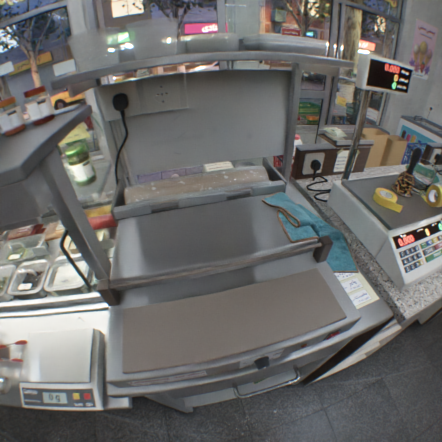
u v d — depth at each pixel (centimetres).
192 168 287.0
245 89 59.8
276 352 33.5
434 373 88.6
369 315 41.9
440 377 85.7
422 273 43.2
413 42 168.5
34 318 59.8
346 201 60.5
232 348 32.4
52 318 60.6
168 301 39.2
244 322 35.7
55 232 92.7
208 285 42.8
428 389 82.8
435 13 143.9
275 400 96.1
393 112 228.0
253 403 95.8
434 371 89.5
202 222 51.1
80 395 40.8
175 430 85.6
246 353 32.5
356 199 57.6
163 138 64.0
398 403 82.3
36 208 30.7
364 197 56.1
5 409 78.0
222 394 80.8
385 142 113.0
